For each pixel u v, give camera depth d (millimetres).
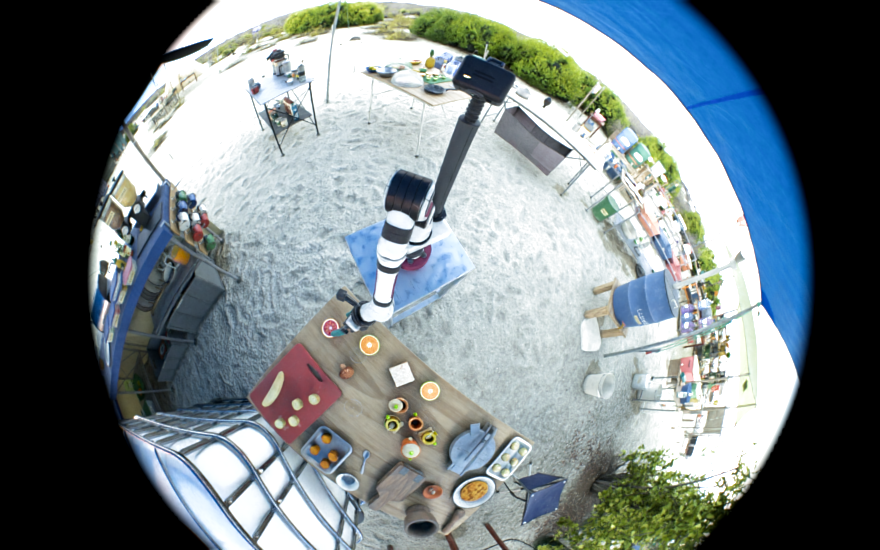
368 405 636
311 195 1519
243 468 214
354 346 690
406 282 814
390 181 263
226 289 1047
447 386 741
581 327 1915
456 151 442
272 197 1391
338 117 1890
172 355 513
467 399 744
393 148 1929
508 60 4153
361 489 491
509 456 670
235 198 1244
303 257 1362
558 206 2401
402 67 1421
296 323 1214
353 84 2215
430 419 681
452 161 474
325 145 1713
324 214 1510
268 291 1197
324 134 1754
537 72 3953
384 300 412
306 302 1282
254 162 1400
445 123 2319
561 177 2693
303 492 378
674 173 4744
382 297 405
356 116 1965
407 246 334
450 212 1859
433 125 2238
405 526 384
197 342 790
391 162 1860
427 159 2000
